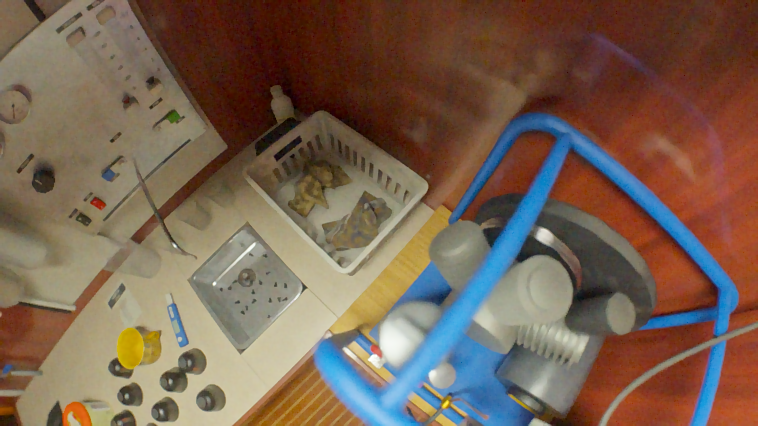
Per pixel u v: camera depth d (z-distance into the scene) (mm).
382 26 370
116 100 341
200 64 499
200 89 541
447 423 422
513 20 235
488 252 344
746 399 95
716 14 83
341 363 164
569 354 276
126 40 294
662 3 116
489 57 293
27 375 342
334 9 404
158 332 504
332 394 1199
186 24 410
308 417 1136
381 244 622
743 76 90
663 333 301
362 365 470
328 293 596
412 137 538
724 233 168
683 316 243
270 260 722
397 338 220
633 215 274
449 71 354
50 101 235
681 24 113
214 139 655
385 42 393
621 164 250
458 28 291
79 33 209
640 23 142
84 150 332
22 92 178
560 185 348
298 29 517
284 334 550
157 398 449
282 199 700
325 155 766
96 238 481
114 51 288
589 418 325
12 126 192
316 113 648
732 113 114
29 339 364
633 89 188
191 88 520
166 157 508
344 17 405
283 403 1163
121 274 587
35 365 391
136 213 562
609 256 274
